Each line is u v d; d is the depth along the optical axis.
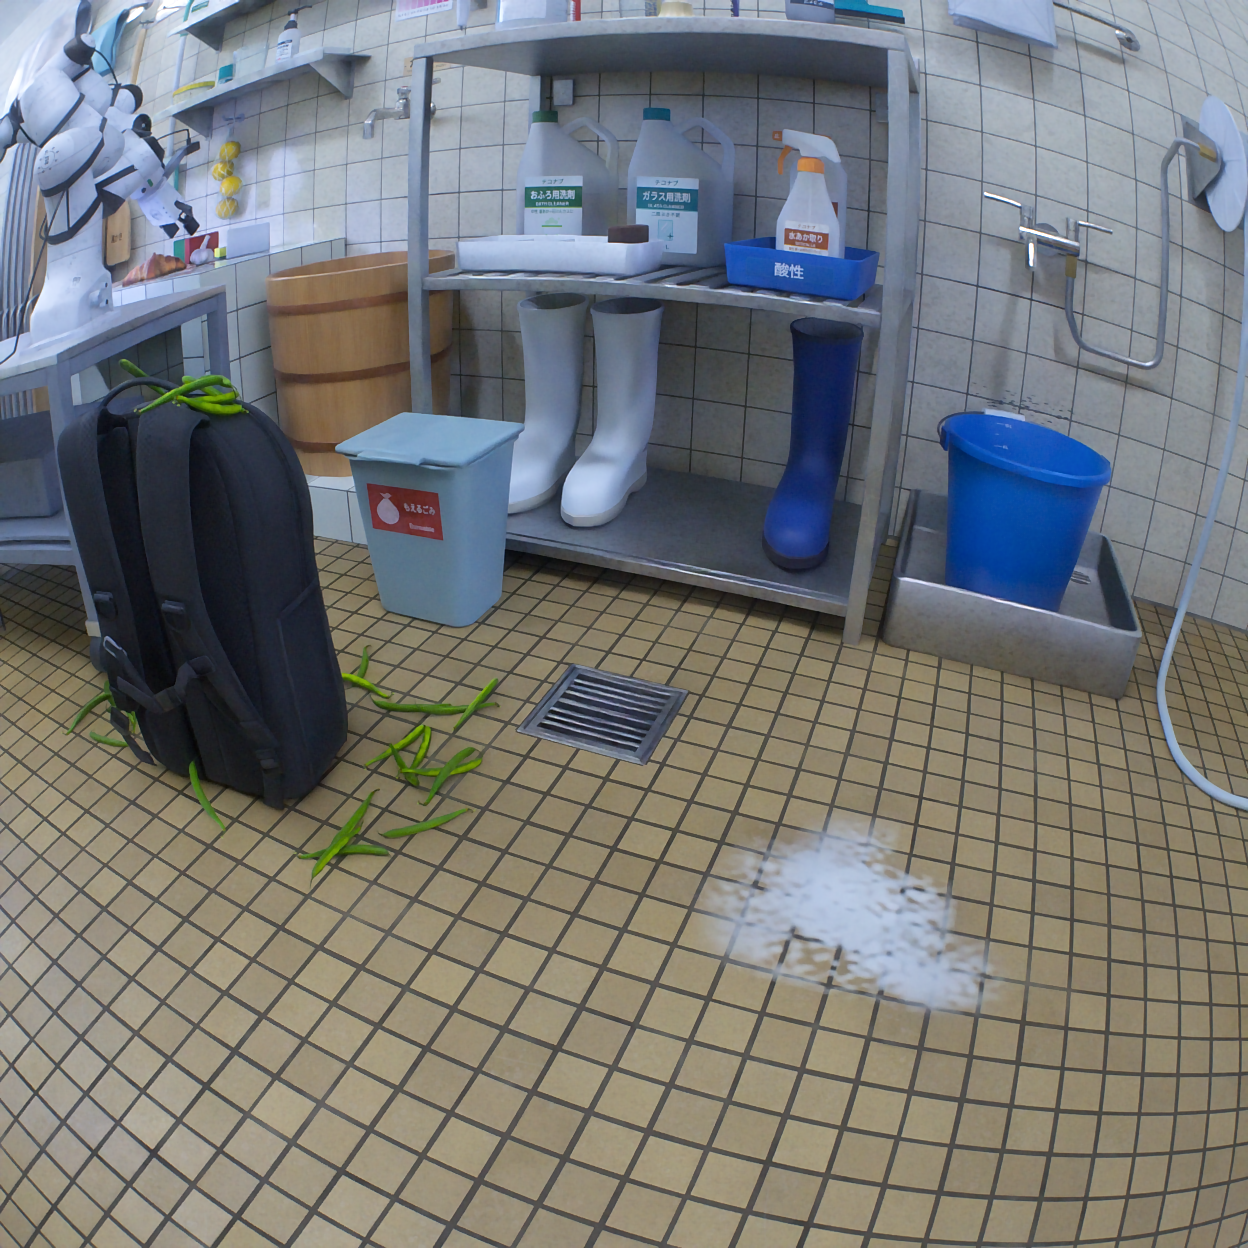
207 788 0.907
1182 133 0.885
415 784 0.908
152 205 1.282
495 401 1.712
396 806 0.905
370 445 1.111
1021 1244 0.447
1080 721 1.055
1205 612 1.327
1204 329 1.082
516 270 1.177
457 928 0.765
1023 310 1.236
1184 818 0.871
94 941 0.685
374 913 0.773
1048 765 0.976
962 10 0.893
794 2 0.908
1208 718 1.056
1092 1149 0.513
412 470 1.098
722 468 1.605
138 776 0.913
